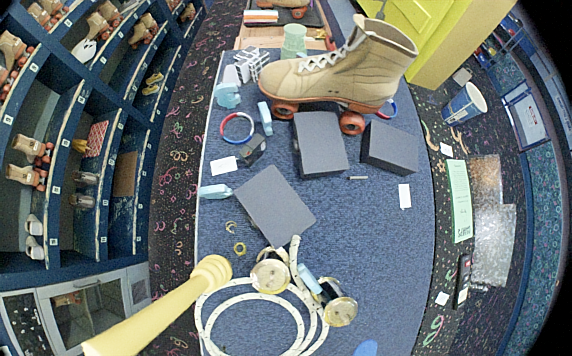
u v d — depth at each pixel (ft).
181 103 5.294
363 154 1.084
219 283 0.796
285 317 0.951
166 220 4.575
